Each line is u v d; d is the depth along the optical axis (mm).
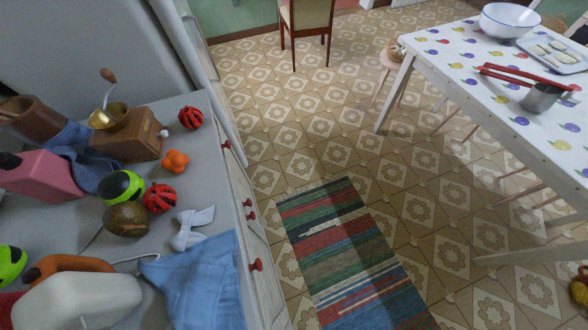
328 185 1457
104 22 556
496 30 983
